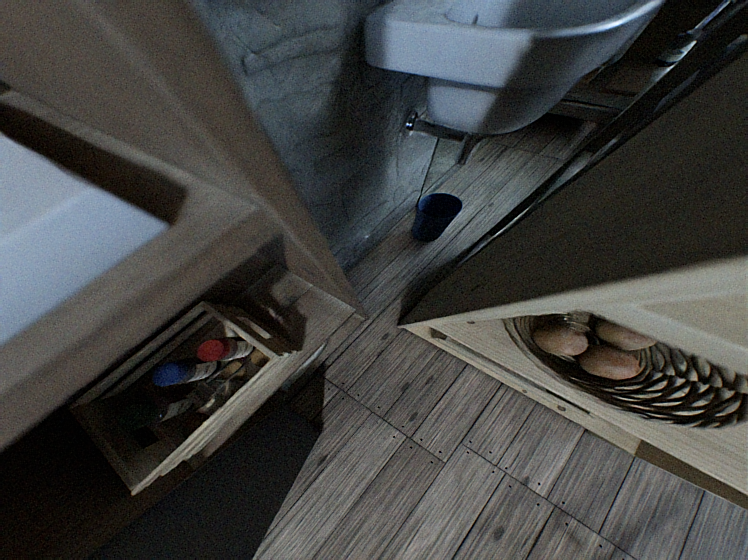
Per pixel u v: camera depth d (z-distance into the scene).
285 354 0.370
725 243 0.057
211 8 0.196
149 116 0.055
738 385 0.284
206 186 0.084
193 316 0.389
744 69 0.126
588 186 0.202
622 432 0.607
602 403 0.279
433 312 0.380
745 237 0.054
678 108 0.167
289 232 0.098
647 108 0.388
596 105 1.386
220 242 0.077
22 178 0.061
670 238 0.074
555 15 0.376
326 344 0.770
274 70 0.265
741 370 0.089
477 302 0.204
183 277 0.076
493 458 0.716
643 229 0.089
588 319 0.387
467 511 0.669
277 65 0.263
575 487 0.670
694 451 0.309
